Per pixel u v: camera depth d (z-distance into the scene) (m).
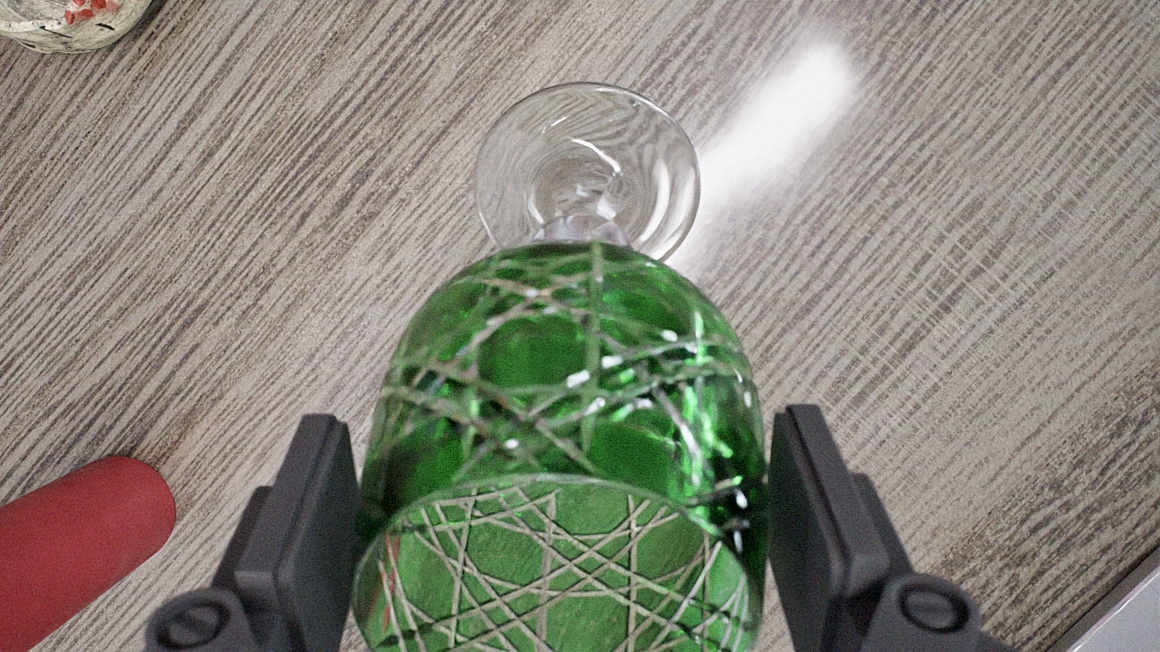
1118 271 0.388
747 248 0.395
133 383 0.416
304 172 0.400
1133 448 0.396
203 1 0.394
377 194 0.400
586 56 0.389
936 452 0.401
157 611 0.118
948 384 0.397
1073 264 0.388
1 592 0.303
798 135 0.388
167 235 0.407
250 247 0.406
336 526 0.147
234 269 0.407
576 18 0.387
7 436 0.422
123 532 0.376
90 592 0.354
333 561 0.145
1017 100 0.382
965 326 0.394
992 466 0.400
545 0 0.387
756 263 0.395
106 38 0.370
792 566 0.146
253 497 0.146
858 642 0.120
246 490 0.419
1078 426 0.396
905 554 0.133
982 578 0.406
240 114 0.399
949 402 0.398
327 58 0.394
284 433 0.415
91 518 0.361
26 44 0.387
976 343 0.394
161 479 0.417
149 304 0.411
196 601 0.121
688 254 0.396
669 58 0.387
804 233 0.393
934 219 0.389
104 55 0.399
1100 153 0.383
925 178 0.387
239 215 0.404
